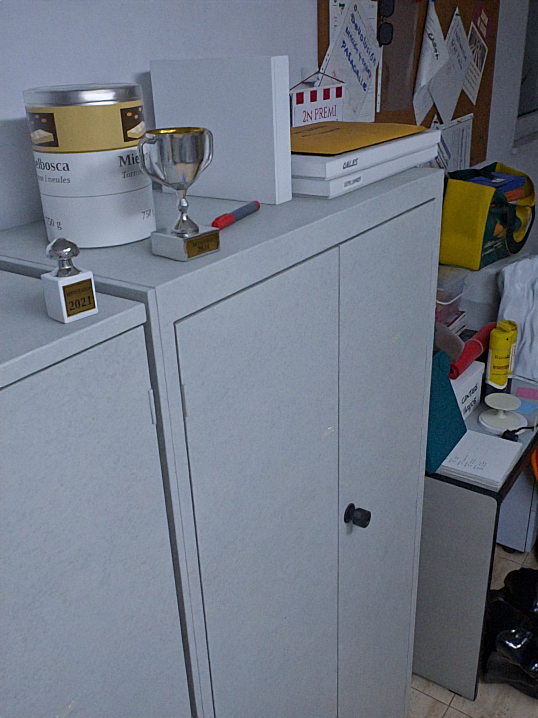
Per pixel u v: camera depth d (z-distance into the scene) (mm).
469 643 1970
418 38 2038
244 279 887
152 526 839
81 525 738
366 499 1386
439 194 1364
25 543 679
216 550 968
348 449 1264
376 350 1273
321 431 1158
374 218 1154
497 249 2490
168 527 887
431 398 1854
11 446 641
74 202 884
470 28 2336
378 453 1387
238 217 1013
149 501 824
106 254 884
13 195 1061
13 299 767
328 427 1177
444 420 1883
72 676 777
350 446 1268
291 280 981
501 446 1908
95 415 721
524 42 2945
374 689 1688
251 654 1120
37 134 868
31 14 1022
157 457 819
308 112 1597
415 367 1456
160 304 767
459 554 1875
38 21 1034
